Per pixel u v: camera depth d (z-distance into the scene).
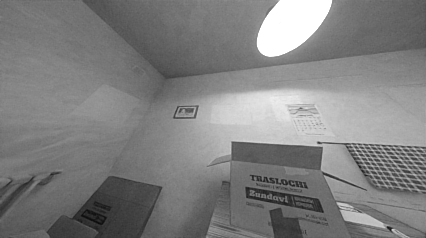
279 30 0.670
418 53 0.985
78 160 0.781
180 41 1.095
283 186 0.356
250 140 0.850
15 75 0.558
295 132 0.809
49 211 0.657
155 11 0.846
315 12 0.530
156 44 1.148
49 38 0.663
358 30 0.892
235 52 1.188
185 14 0.853
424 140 0.619
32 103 0.605
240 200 0.359
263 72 1.328
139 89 1.292
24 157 0.580
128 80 1.158
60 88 0.703
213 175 0.758
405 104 0.755
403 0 0.699
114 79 1.022
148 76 1.430
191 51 1.211
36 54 0.619
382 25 0.846
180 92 1.474
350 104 0.843
